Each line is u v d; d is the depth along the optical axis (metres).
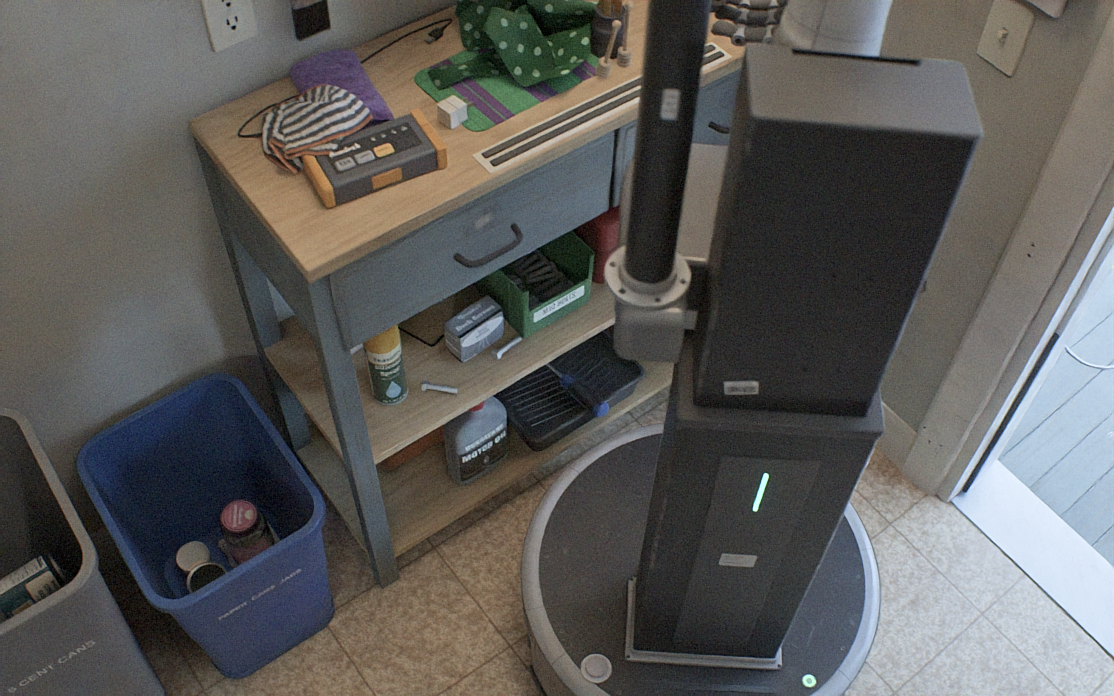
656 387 2.216
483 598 2.035
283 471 1.814
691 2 0.857
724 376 1.141
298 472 1.729
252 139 1.467
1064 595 2.046
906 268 0.993
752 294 1.037
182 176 1.575
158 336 1.756
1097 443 2.269
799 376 1.132
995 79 1.576
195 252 1.689
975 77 1.606
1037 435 2.280
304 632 1.942
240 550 1.961
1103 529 2.141
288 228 1.366
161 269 1.667
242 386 1.828
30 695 1.527
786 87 0.891
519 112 1.505
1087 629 2.001
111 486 1.825
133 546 1.750
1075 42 1.428
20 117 1.339
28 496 1.710
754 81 0.894
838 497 1.285
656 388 2.215
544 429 2.086
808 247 0.982
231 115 1.497
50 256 1.513
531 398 2.143
